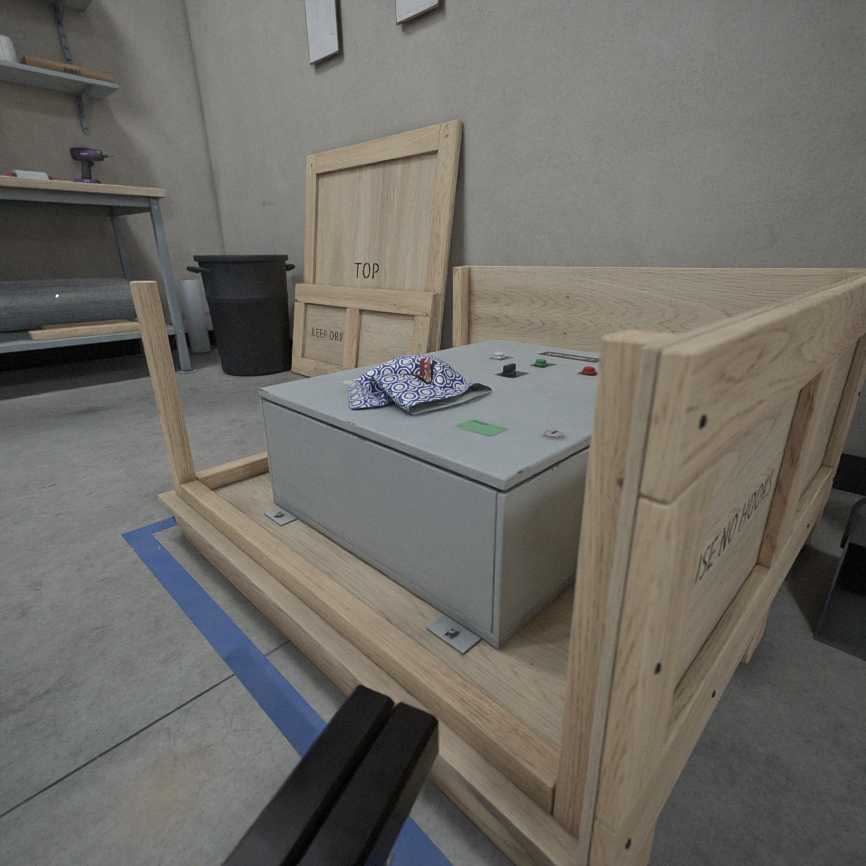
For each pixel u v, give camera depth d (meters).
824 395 0.645
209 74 3.014
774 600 0.931
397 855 0.550
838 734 0.682
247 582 0.846
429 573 0.741
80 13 2.696
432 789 0.614
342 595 0.730
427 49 1.895
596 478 0.351
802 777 0.628
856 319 0.681
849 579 0.982
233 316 2.510
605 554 0.362
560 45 1.555
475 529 0.645
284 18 2.416
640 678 0.334
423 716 0.433
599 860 0.407
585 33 1.497
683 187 1.416
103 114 2.850
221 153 3.157
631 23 1.409
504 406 0.854
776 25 1.205
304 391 0.962
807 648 0.822
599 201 1.587
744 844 0.560
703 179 1.379
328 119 2.380
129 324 2.533
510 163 1.771
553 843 0.462
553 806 0.483
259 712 0.719
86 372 2.765
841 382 0.910
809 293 0.531
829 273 0.977
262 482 1.178
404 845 0.559
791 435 0.637
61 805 0.609
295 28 2.380
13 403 2.211
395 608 0.758
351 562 0.871
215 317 2.556
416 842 0.561
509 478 0.592
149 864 0.549
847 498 1.296
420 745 0.410
